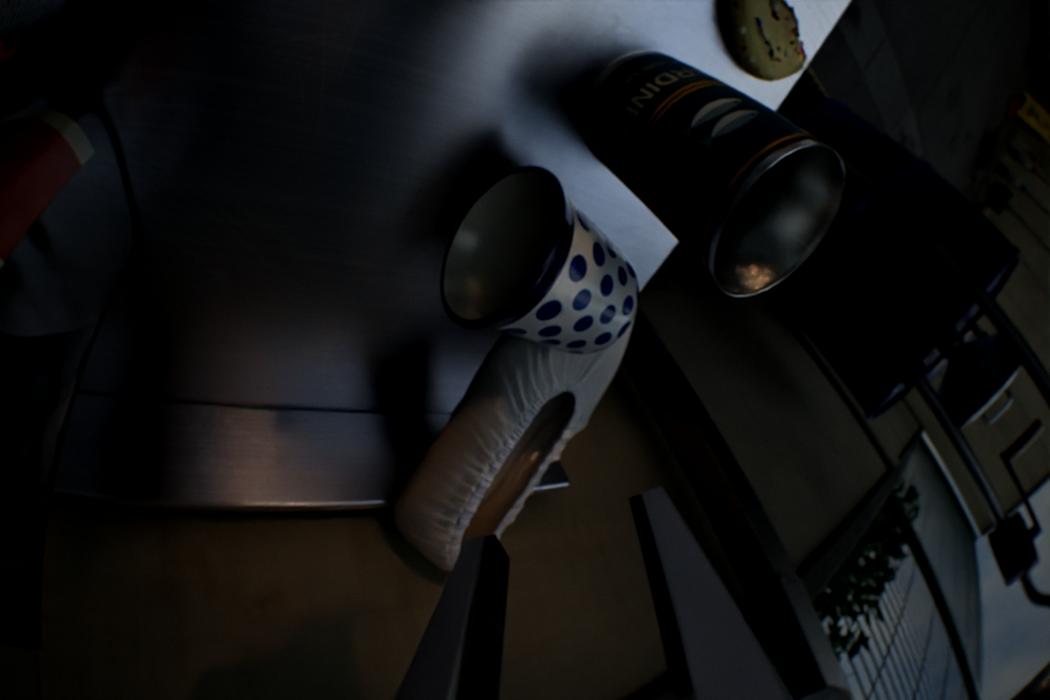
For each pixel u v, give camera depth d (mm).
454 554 257
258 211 180
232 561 239
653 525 55
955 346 610
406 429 338
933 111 1324
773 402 906
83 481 173
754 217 185
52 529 166
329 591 261
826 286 748
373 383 309
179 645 179
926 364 767
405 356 298
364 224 209
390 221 214
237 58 124
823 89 1061
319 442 291
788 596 348
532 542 372
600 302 198
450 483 260
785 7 148
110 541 192
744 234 187
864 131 675
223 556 237
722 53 184
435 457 268
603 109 182
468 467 260
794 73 191
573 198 240
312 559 271
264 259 202
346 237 211
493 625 53
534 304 178
